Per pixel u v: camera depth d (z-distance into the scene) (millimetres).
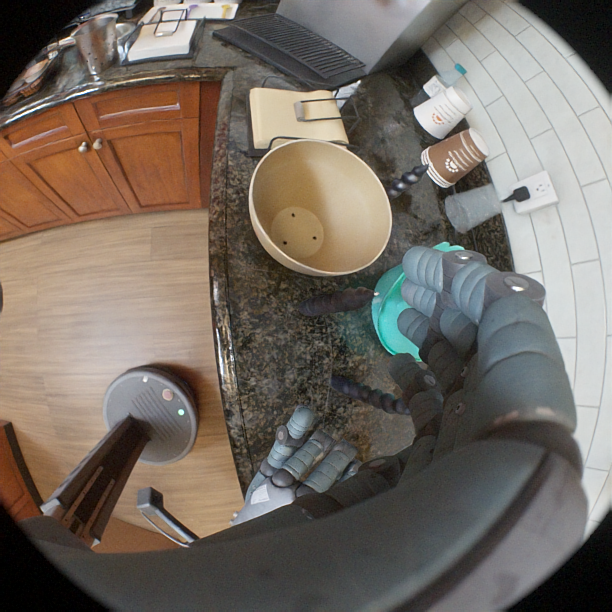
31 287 805
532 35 166
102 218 1004
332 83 445
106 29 163
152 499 164
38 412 741
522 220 428
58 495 225
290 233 383
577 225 291
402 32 333
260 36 365
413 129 538
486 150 332
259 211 331
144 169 700
